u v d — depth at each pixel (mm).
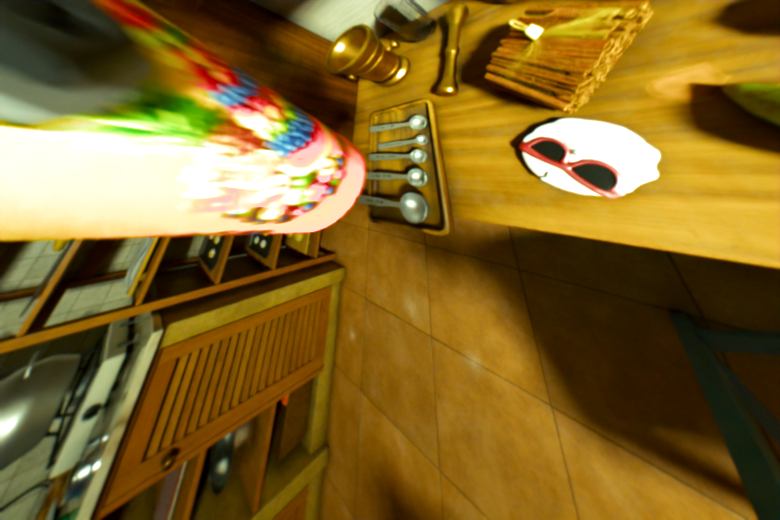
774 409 453
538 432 634
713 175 142
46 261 979
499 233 884
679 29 180
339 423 1003
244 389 880
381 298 1104
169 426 734
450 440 746
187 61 54
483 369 761
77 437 678
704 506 460
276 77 389
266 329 987
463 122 277
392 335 1001
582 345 643
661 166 158
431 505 716
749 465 259
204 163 52
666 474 498
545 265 760
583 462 570
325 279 1225
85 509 576
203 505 808
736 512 441
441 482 722
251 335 945
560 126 199
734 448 277
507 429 674
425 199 247
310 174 78
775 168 129
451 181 257
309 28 484
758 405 409
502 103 253
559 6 206
